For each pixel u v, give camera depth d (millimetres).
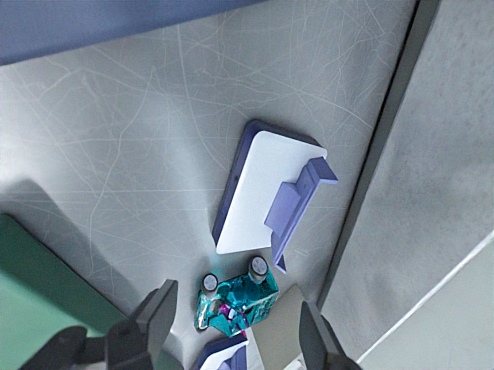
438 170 166
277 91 156
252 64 136
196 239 198
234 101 144
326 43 155
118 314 190
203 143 149
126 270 175
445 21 138
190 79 123
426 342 269
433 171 170
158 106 122
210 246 213
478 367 217
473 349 217
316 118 191
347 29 158
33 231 124
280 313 379
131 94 113
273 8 125
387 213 224
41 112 99
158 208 159
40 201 118
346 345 396
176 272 209
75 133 109
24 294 110
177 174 152
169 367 275
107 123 114
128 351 74
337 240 386
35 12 77
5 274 101
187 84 123
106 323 168
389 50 191
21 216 117
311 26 142
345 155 248
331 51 161
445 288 226
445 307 232
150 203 153
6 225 109
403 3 171
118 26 89
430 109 160
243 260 259
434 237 184
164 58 111
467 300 209
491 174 138
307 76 162
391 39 185
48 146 107
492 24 119
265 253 278
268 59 140
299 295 383
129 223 153
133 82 110
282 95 160
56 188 118
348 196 311
